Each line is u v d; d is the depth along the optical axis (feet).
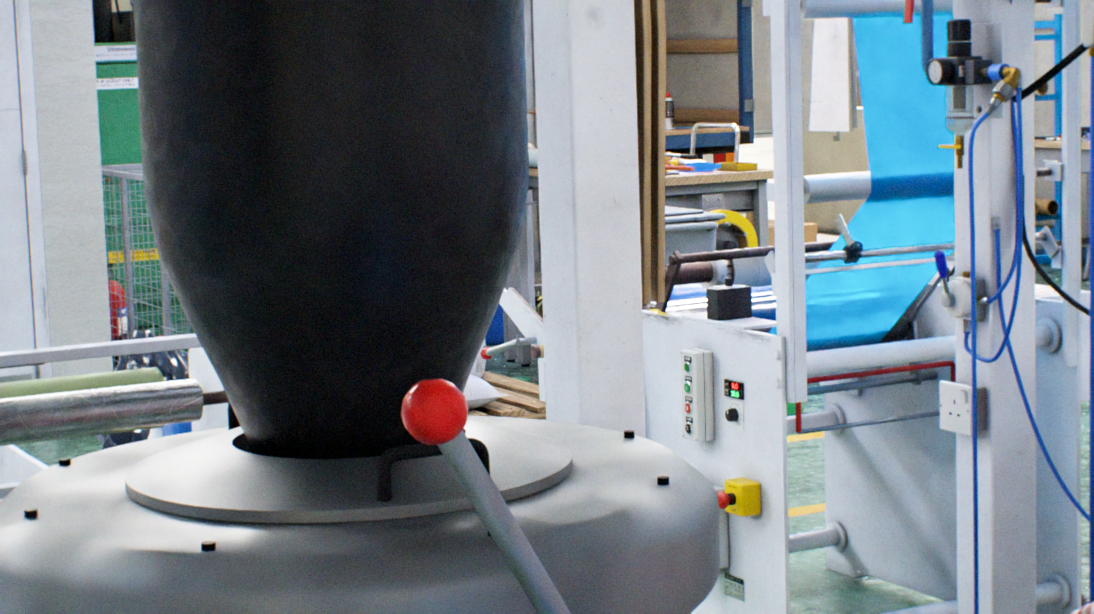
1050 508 16.449
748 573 15.393
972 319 11.394
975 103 11.977
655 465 6.330
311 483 5.829
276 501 5.755
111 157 34.941
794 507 21.659
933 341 15.705
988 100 11.876
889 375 18.122
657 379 16.301
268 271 5.773
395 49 5.684
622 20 9.072
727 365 15.403
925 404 17.718
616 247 9.162
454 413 4.917
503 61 5.952
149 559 5.448
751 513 15.125
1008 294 12.091
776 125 14.662
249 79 5.678
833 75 45.315
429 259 5.824
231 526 5.704
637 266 9.220
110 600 5.427
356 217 5.714
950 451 17.478
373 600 5.297
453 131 5.799
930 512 17.783
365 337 5.862
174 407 9.747
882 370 16.901
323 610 5.289
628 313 9.221
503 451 6.156
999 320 12.078
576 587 5.505
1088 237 41.983
